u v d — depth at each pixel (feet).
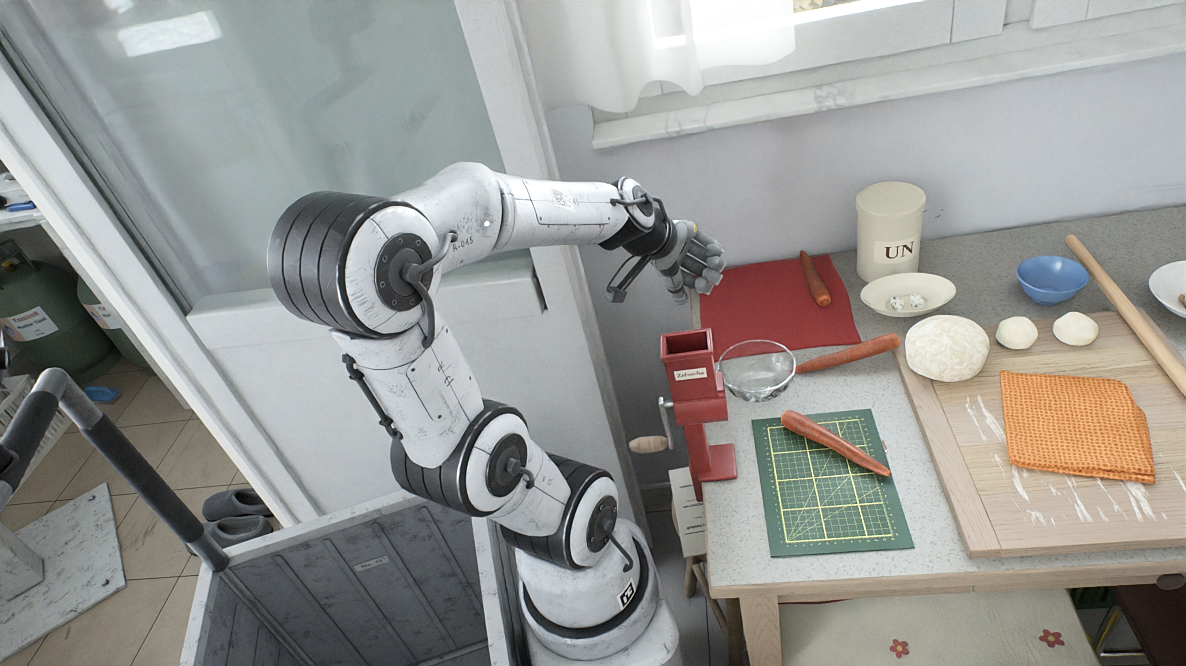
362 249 1.783
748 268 4.697
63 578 7.192
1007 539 2.904
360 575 4.388
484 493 2.351
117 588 6.956
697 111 4.222
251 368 4.983
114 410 9.281
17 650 6.651
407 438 2.281
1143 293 3.844
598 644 3.250
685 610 5.663
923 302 4.099
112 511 7.814
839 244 4.709
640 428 5.907
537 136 3.788
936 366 3.526
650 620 3.414
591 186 2.855
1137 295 3.841
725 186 4.497
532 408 4.973
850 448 3.372
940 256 4.410
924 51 4.017
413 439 2.265
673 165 4.429
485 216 2.224
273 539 4.071
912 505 3.170
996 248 4.362
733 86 4.202
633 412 5.795
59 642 6.655
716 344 4.206
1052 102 4.052
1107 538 2.825
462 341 4.641
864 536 3.095
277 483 5.721
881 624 3.759
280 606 4.379
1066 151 4.225
